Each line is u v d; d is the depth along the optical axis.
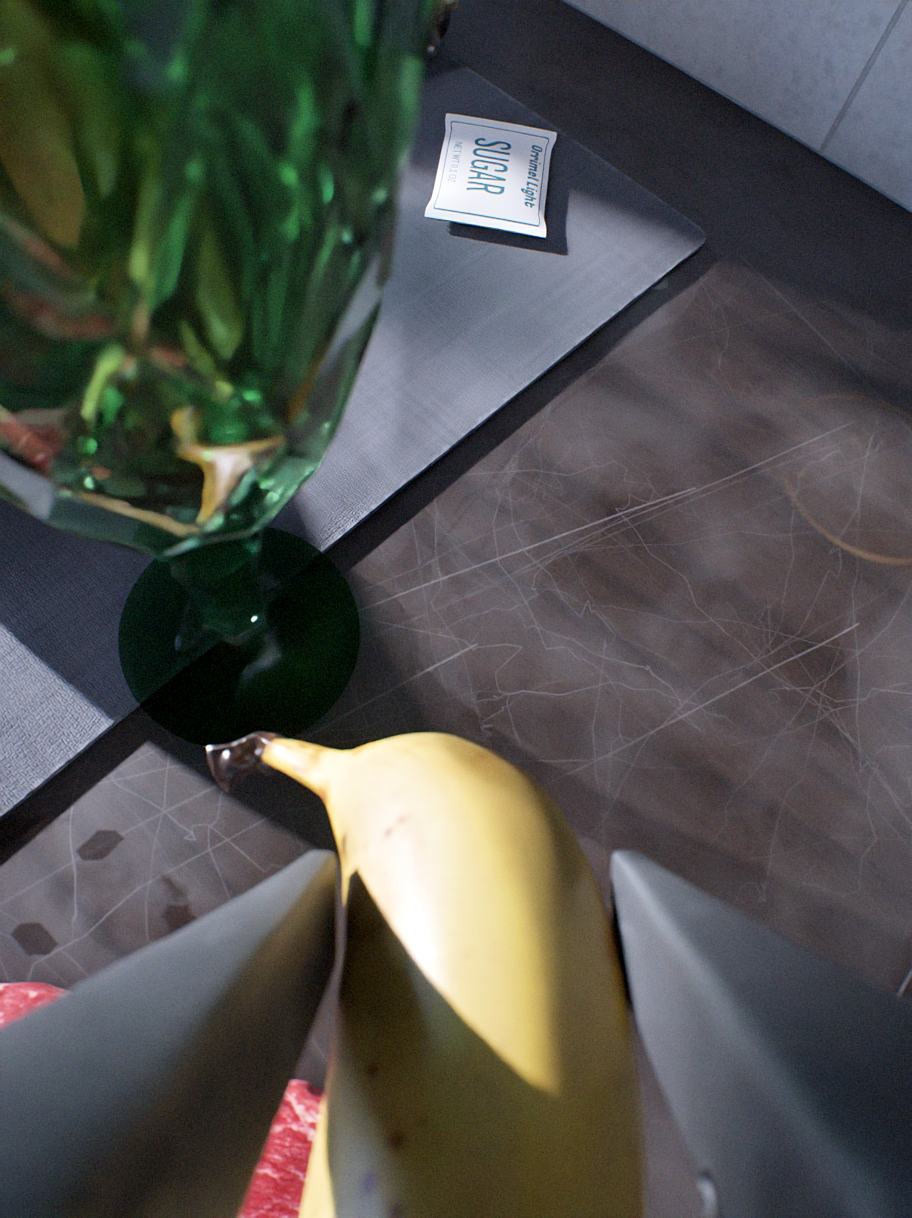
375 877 0.097
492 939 0.084
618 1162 0.074
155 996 0.058
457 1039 0.077
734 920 0.073
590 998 0.084
